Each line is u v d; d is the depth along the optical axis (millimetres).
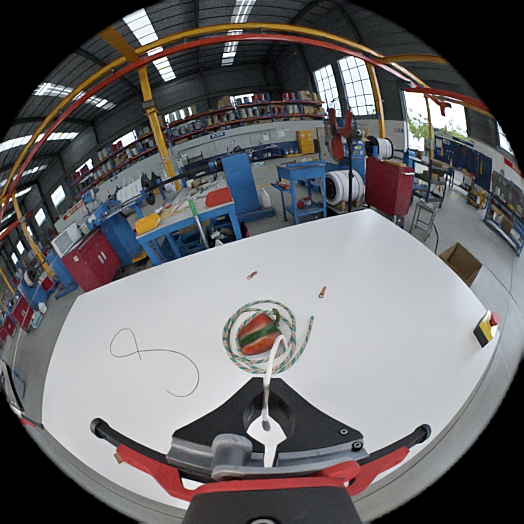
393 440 116
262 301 435
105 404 235
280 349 334
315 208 2034
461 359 146
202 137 7864
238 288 497
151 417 231
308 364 295
